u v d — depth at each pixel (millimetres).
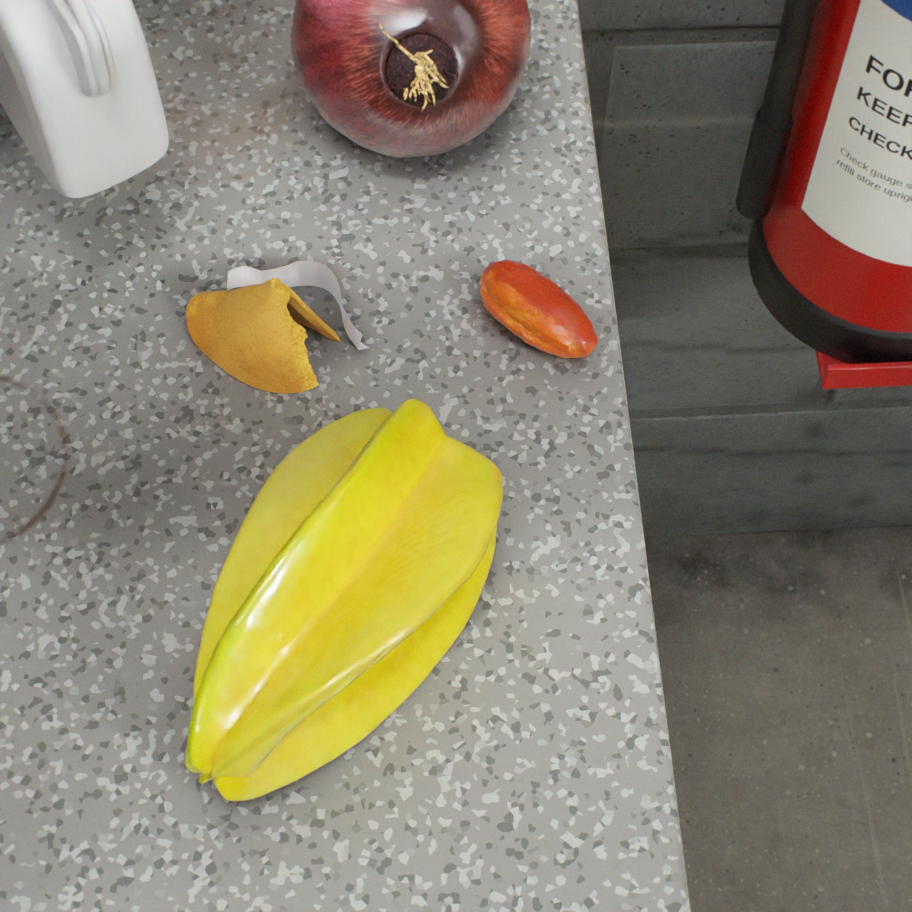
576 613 504
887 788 1435
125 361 545
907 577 1531
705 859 1404
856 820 1421
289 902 462
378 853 468
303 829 471
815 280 975
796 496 1495
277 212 575
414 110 537
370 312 556
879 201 897
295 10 554
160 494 522
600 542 516
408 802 476
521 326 539
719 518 1520
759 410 1376
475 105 547
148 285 560
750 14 1005
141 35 475
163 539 515
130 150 505
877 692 1477
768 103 902
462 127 554
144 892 462
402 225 573
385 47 531
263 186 580
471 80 539
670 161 1112
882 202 897
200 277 562
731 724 1462
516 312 538
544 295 538
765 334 1285
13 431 532
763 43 1027
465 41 534
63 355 546
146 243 568
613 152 1102
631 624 503
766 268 1010
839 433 1409
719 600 1518
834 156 898
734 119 1081
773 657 1492
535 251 568
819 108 892
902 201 890
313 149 588
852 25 834
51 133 482
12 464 527
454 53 531
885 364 993
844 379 1000
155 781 478
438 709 489
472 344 550
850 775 1441
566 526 518
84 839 469
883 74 834
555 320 534
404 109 537
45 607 503
